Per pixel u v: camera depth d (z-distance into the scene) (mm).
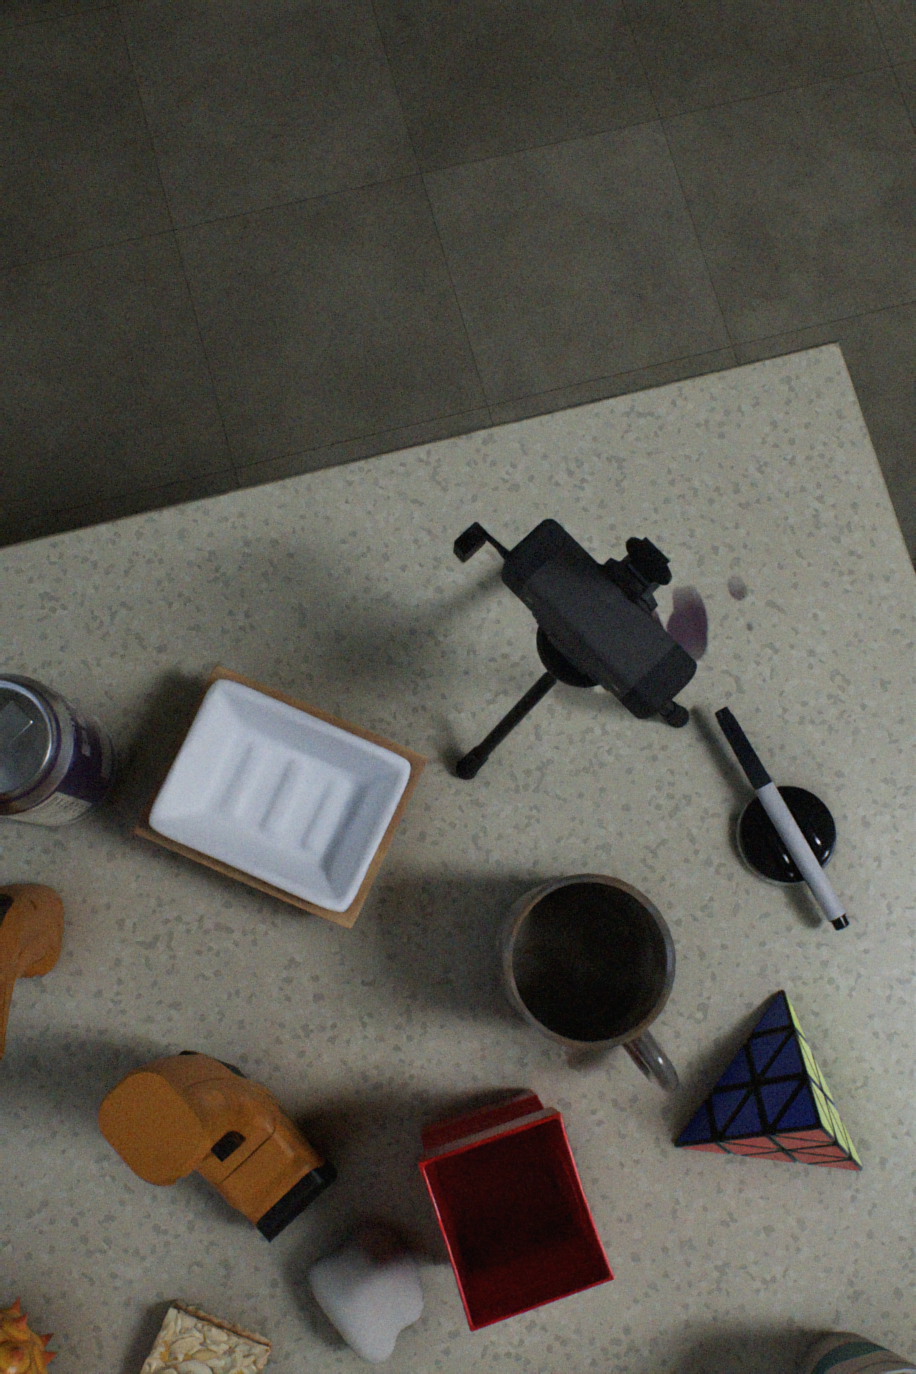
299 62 1600
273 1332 673
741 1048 703
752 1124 656
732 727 714
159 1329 671
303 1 1614
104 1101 541
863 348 1571
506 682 733
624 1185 692
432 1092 695
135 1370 667
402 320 1551
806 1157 680
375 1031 699
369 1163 688
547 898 709
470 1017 703
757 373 770
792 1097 647
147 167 1569
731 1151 687
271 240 1561
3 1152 681
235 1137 621
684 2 1636
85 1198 679
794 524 756
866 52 1636
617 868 719
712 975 712
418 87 1601
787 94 1622
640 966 685
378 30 1612
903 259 1592
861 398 1560
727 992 711
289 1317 674
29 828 709
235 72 1594
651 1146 696
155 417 1519
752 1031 706
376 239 1567
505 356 1550
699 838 724
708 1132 679
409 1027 700
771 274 1581
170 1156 539
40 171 1562
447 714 729
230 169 1573
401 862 714
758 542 753
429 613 738
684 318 1567
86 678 723
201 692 688
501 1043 701
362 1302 647
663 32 1628
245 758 695
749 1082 680
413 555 743
